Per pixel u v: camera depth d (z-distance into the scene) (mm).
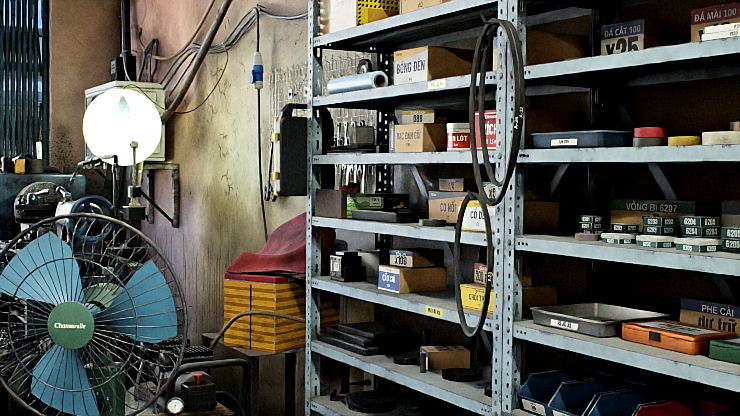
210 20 4627
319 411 2898
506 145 2078
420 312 2395
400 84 2469
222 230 4508
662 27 2111
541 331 1986
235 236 4363
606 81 2214
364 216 2699
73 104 5867
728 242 1758
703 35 1695
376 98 2839
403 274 2579
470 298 2287
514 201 2057
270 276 3161
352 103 3004
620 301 2233
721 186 1975
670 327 1826
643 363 1735
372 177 3254
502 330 2099
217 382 4588
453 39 2762
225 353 4490
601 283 2234
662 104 2114
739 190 1935
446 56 2530
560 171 2375
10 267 1774
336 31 2832
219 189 4538
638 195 2180
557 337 1942
